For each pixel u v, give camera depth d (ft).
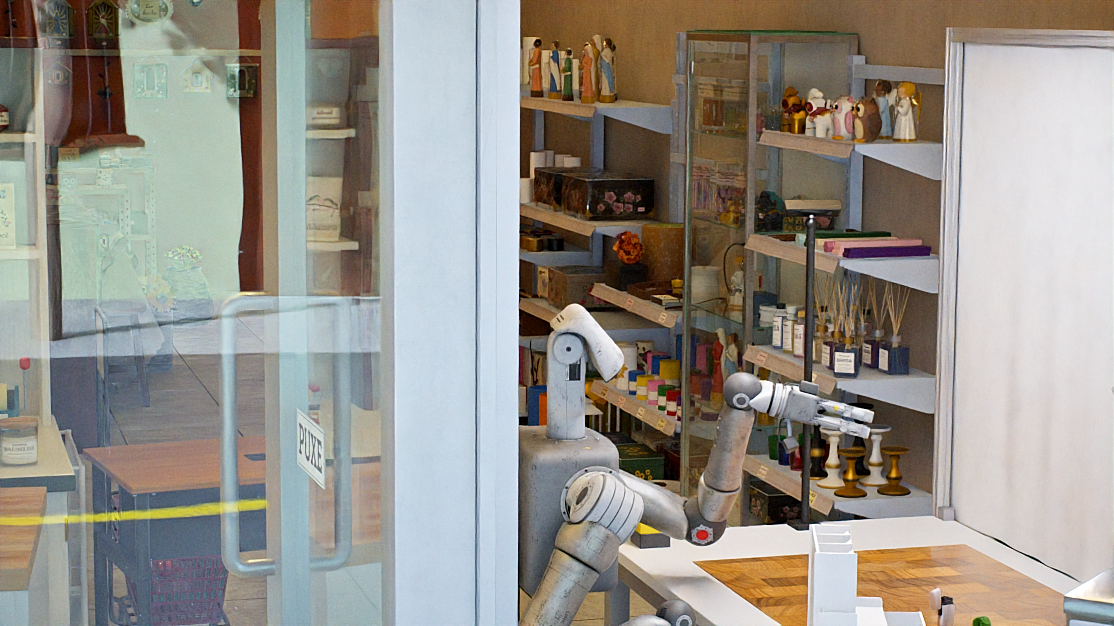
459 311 6.171
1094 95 14.393
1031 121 15.214
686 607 13.183
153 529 18.087
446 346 6.174
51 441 16.245
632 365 26.046
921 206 20.583
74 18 44.916
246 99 46.057
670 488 25.154
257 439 18.963
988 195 15.868
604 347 13.333
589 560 12.813
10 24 44.595
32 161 17.042
